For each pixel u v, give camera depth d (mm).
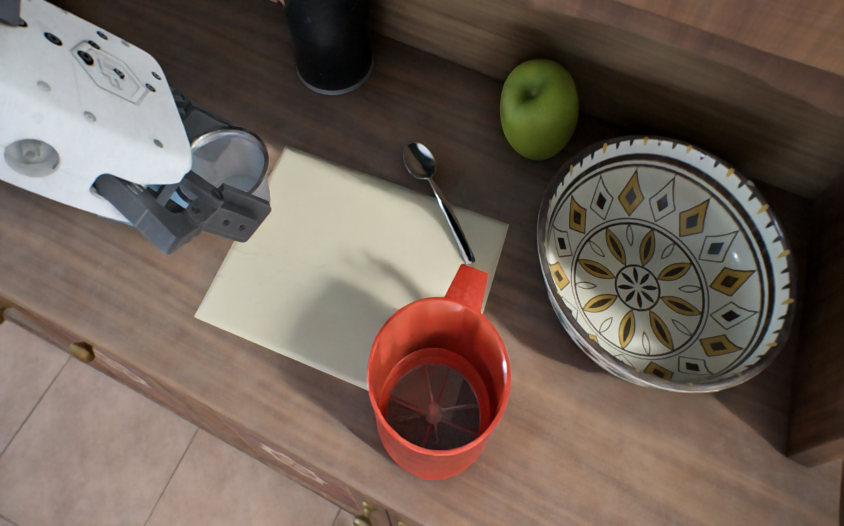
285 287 587
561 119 588
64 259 598
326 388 542
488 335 449
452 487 505
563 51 638
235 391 540
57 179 269
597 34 602
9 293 581
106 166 276
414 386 544
